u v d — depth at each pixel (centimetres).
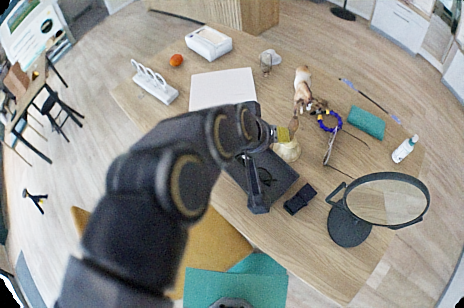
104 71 213.8
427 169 124.8
